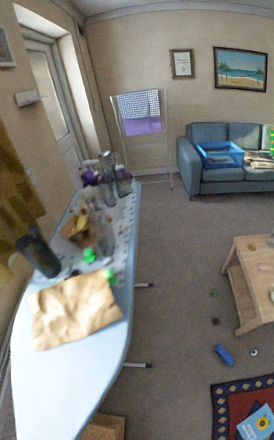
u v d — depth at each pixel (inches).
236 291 40.59
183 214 74.58
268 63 49.64
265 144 72.63
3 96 20.84
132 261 20.42
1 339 18.76
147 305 48.19
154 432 22.10
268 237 37.54
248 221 64.43
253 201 72.75
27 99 26.67
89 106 62.22
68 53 45.33
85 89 57.37
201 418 22.74
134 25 48.40
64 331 14.85
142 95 58.86
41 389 10.42
